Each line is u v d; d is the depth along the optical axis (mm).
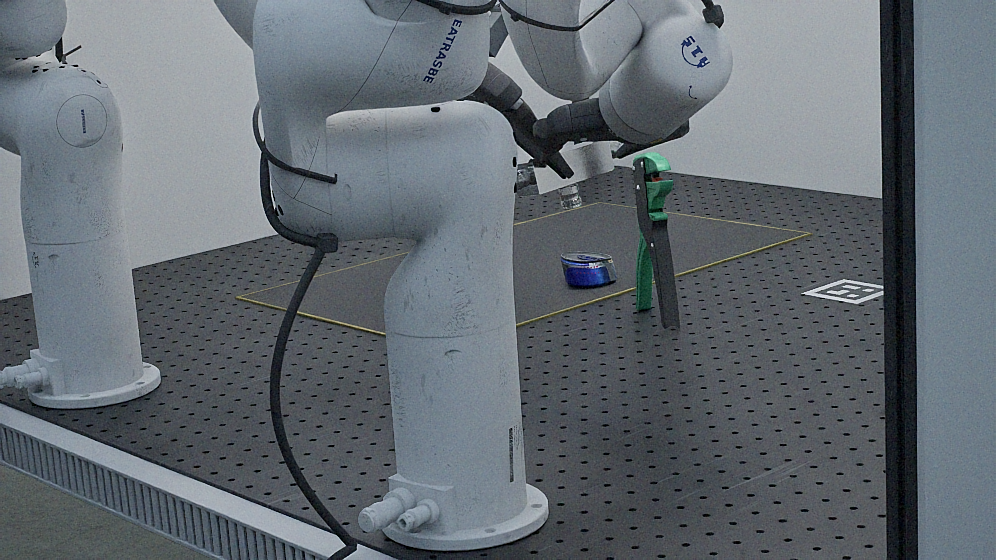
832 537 1249
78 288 1645
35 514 3462
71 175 1618
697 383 1613
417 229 1241
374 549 1288
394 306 1258
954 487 929
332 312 1935
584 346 1753
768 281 1953
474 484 1271
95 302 1653
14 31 1579
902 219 892
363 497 1385
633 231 2229
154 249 2232
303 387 1679
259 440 1535
